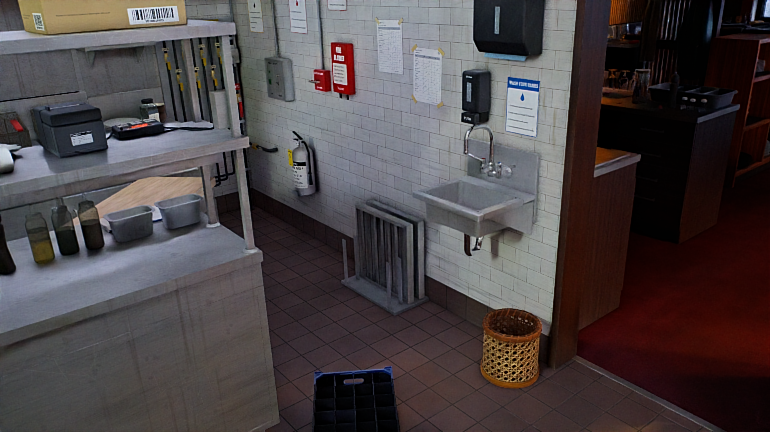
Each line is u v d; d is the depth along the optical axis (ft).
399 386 9.511
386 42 11.017
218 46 15.297
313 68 13.160
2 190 5.314
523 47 8.215
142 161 5.996
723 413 8.693
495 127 9.491
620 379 9.474
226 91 6.454
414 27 10.350
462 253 10.868
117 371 6.480
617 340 10.489
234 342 7.304
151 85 14.746
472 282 10.855
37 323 5.797
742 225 14.929
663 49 18.649
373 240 12.224
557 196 8.889
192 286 6.748
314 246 14.609
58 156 6.060
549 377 9.596
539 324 9.406
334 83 12.382
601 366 9.817
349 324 11.264
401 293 11.639
